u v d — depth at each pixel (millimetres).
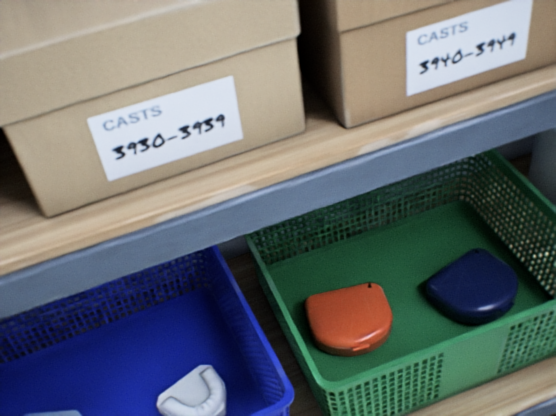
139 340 789
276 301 668
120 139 361
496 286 749
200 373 727
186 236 383
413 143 400
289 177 388
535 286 776
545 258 809
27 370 777
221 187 378
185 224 377
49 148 349
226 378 739
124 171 374
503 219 804
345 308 751
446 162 419
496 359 669
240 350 757
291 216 401
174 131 370
